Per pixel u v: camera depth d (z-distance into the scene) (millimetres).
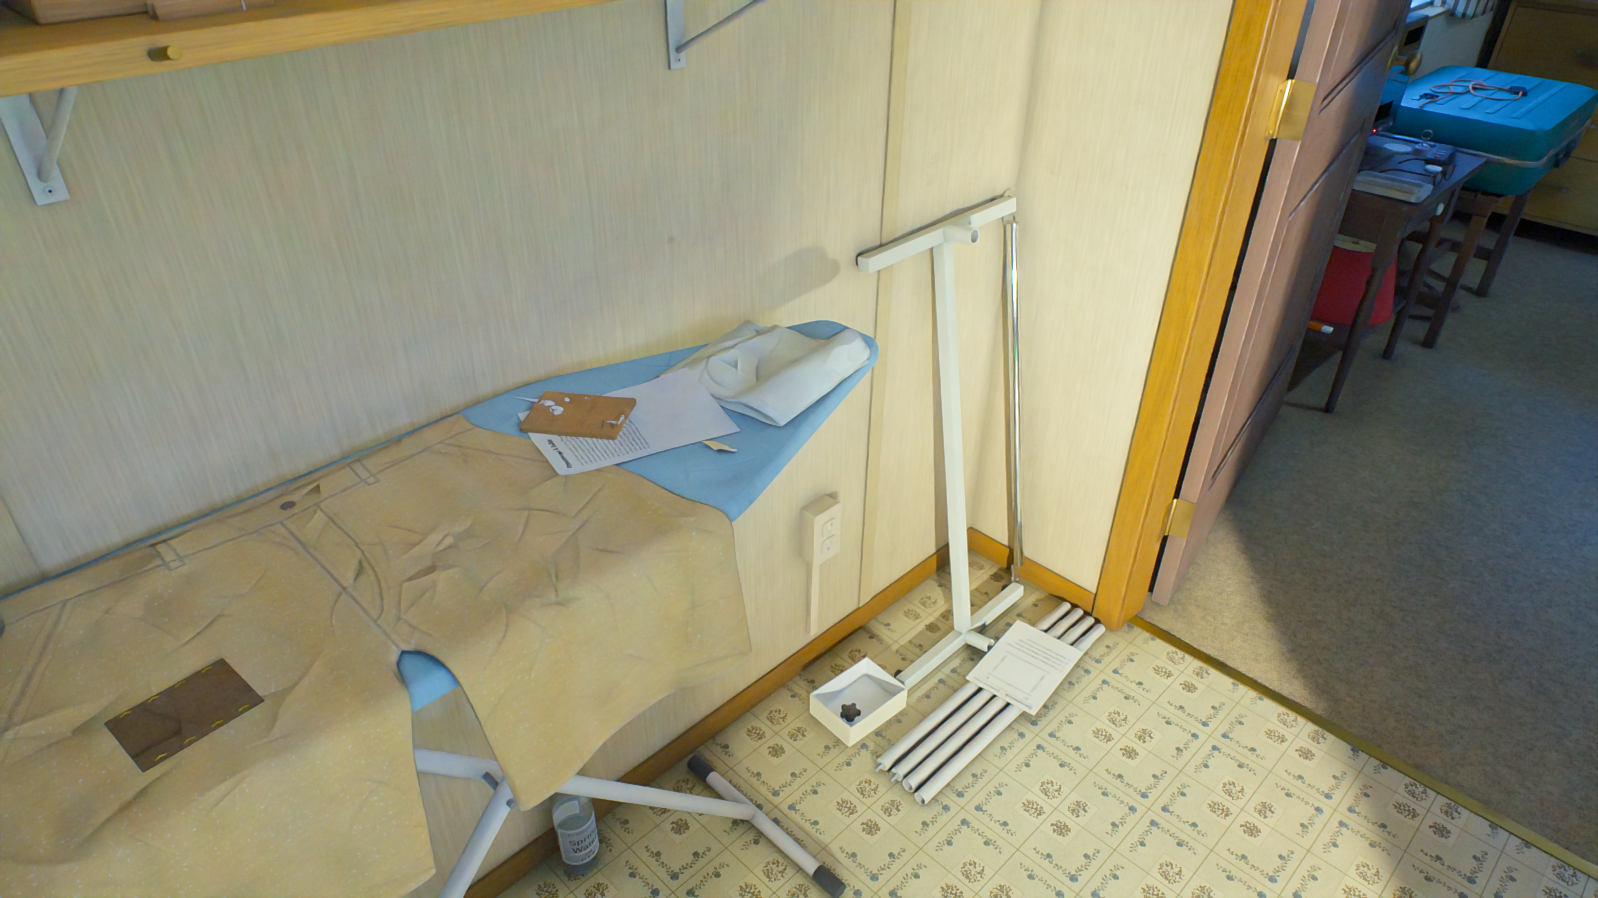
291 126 939
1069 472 2051
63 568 952
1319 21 1526
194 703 784
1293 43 1534
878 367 1778
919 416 1958
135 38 570
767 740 1875
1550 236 3967
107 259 876
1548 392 2959
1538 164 2796
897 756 1824
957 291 1874
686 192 1311
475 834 1163
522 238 1164
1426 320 3345
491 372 1208
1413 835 1717
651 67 1196
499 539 955
